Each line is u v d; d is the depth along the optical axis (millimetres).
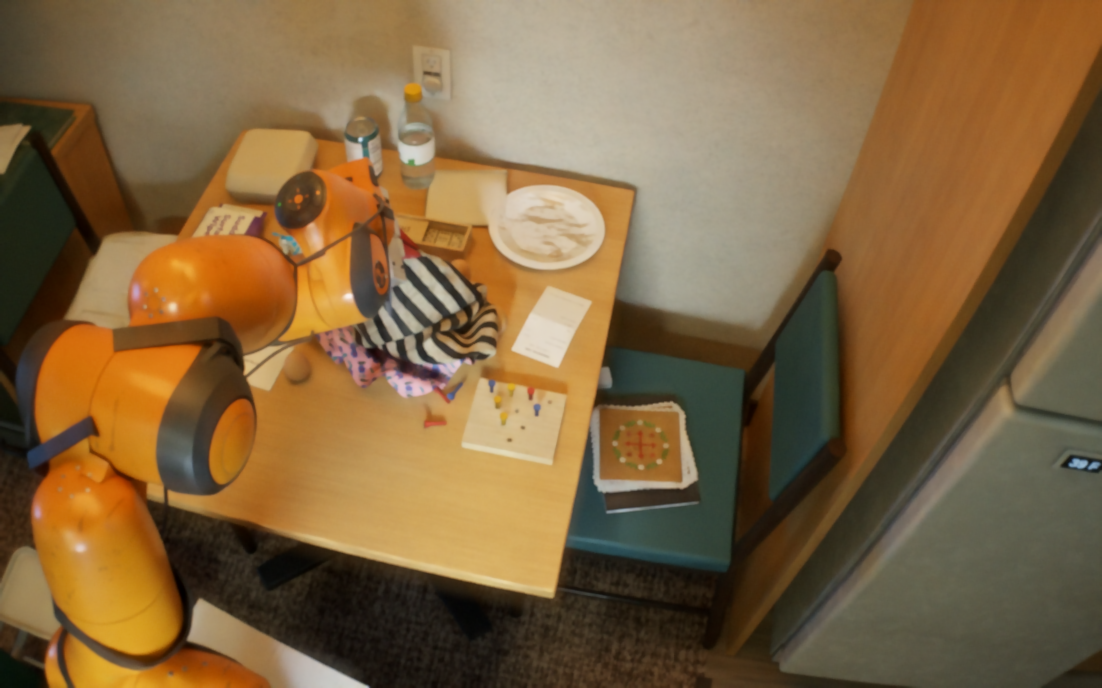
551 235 1605
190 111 1772
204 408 620
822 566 1638
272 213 1610
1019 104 832
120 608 636
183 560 1949
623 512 1586
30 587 1583
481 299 1466
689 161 1658
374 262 1013
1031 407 953
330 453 1324
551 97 1600
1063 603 1338
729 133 1587
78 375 624
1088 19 676
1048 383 912
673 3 1398
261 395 1376
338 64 1618
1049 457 1019
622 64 1514
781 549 1605
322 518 1260
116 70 1706
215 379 639
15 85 1779
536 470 1332
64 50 1677
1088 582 1266
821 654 1656
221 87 1706
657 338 2086
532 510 1293
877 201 1378
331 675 1141
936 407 1209
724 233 1785
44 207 1587
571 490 1316
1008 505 1121
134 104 1778
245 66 1653
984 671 1632
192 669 766
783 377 1525
